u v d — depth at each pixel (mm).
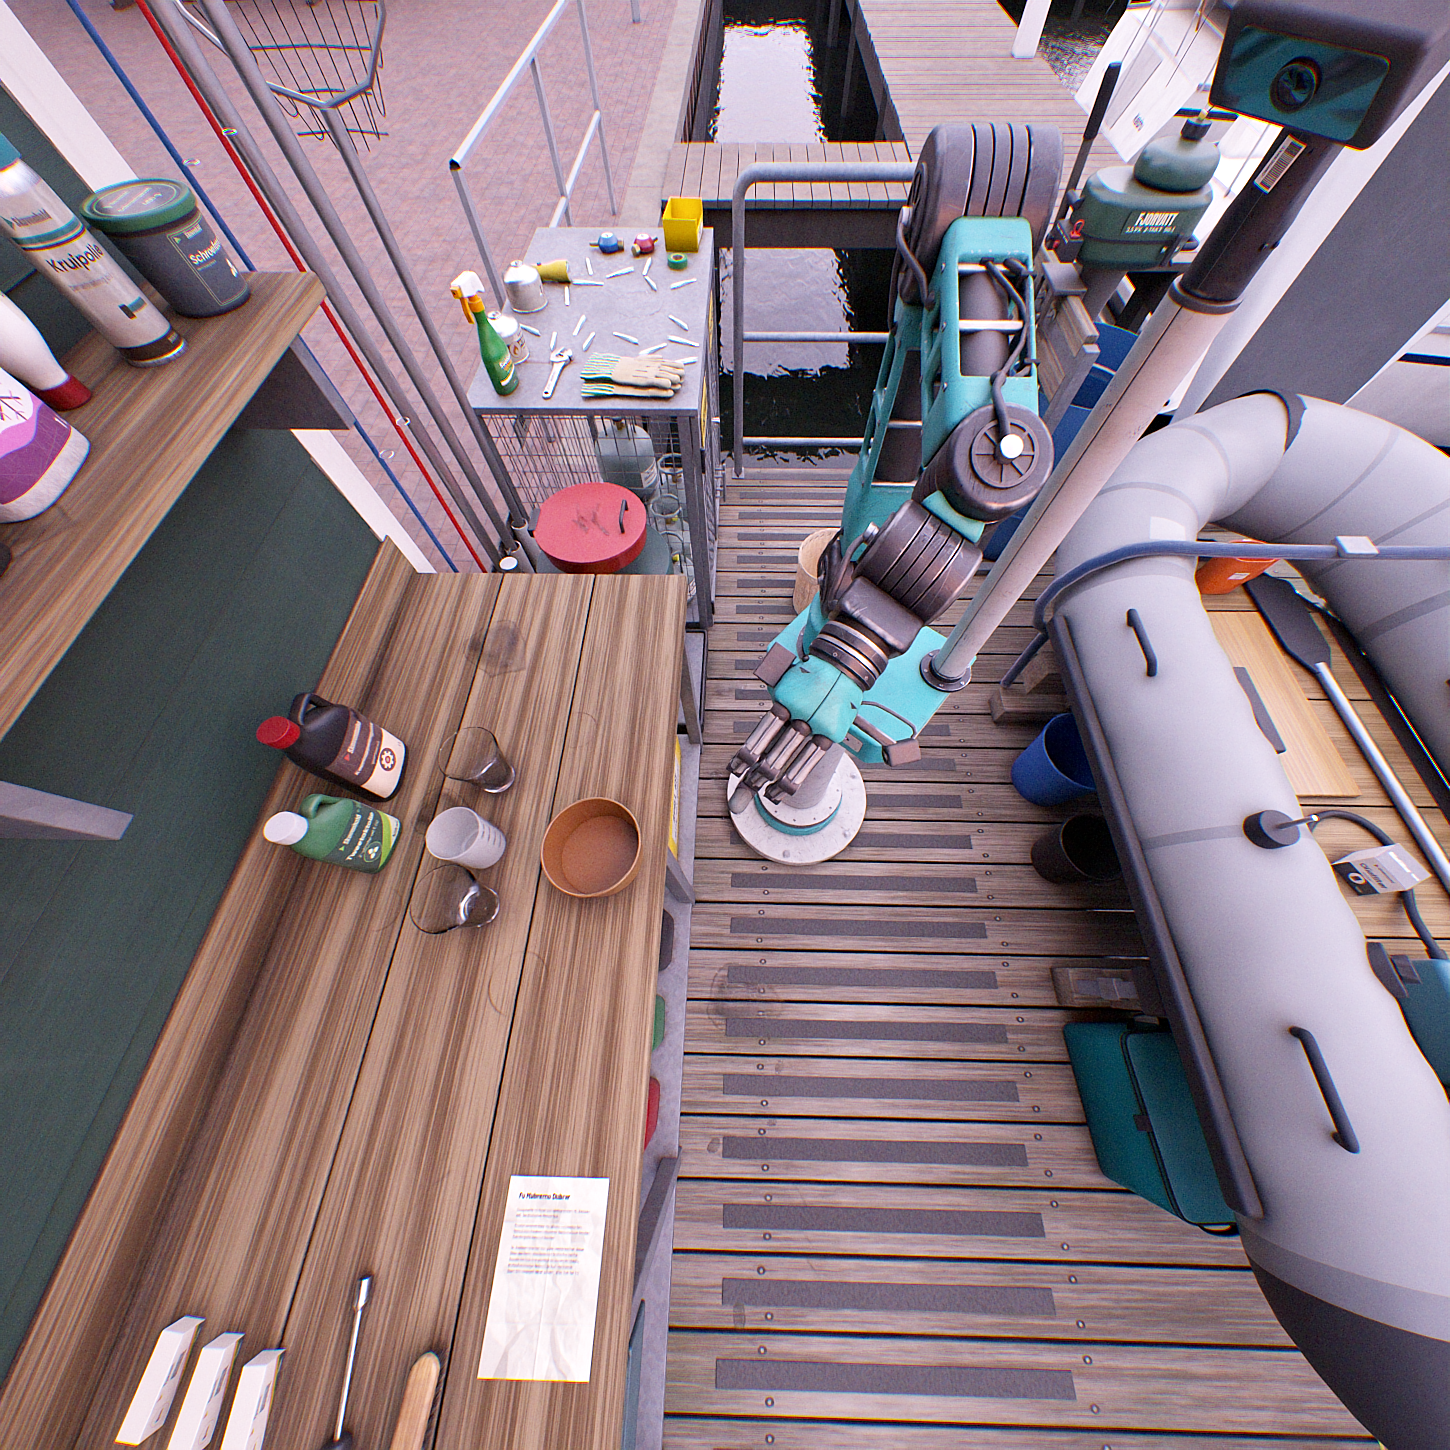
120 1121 568
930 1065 1387
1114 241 1346
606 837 799
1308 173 314
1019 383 345
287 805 761
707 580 1755
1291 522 1500
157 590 594
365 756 762
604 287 1473
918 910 1564
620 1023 694
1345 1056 819
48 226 415
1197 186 1262
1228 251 353
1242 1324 1162
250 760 708
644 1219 923
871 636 360
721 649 2002
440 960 730
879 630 358
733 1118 1337
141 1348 559
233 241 620
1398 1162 759
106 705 548
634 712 908
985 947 1517
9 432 389
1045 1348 1147
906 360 476
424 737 888
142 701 580
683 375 1241
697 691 1838
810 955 1510
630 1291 589
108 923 553
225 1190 618
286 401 645
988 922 1548
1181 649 1166
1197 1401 1110
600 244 1544
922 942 1524
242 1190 618
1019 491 336
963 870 1617
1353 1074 809
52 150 499
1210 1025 948
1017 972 1486
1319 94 263
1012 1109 1342
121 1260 564
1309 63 257
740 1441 1089
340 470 856
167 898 609
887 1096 1355
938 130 355
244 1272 585
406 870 787
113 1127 562
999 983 1474
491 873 784
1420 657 1348
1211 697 1104
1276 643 1543
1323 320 1646
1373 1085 798
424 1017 698
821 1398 1115
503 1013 700
